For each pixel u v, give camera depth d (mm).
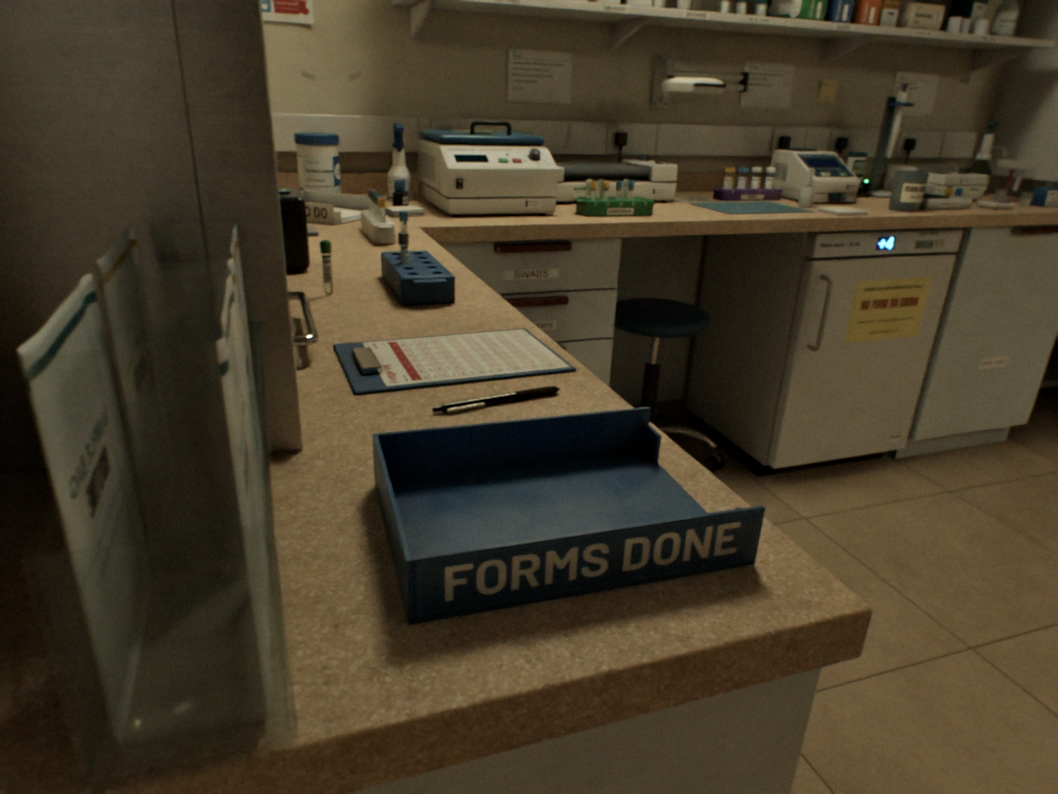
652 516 531
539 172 1824
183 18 476
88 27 477
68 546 285
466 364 816
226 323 320
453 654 399
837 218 2054
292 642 404
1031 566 2051
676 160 2495
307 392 736
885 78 2648
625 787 449
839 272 2171
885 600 1886
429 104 2161
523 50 2186
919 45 2624
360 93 2087
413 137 2134
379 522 519
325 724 352
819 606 448
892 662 1676
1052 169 2684
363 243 1464
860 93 2637
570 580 443
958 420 2603
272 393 590
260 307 561
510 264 1810
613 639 415
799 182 2329
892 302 2286
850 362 2324
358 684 377
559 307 1901
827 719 1513
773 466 2393
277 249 549
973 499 2396
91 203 515
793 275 2207
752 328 2422
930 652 1711
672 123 2439
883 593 1913
